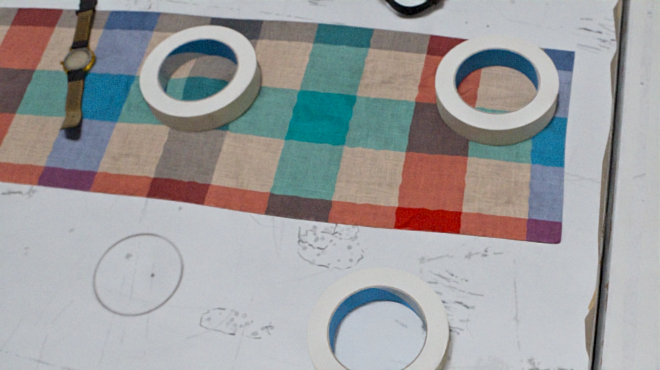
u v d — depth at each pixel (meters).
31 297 0.730
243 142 0.789
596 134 0.783
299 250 0.741
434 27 0.842
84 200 0.770
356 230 0.748
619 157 0.772
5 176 0.784
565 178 0.764
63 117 0.810
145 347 0.707
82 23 0.853
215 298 0.724
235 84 0.787
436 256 0.735
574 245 0.736
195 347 0.706
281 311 0.718
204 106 0.777
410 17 0.848
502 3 0.853
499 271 0.727
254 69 0.793
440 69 0.786
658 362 0.689
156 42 0.845
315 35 0.840
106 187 0.774
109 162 0.785
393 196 0.759
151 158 0.785
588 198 0.755
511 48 0.795
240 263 0.738
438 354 0.671
